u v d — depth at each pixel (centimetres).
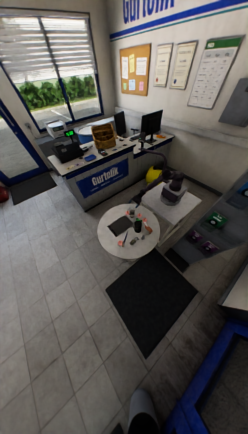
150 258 162.1
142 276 149.2
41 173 311.2
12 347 116.7
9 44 165.6
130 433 77.8
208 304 128.7
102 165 171.2
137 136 232.1
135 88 237.5
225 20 118.1
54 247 180.8
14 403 95.9
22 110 214.3
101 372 104.1
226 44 125.5
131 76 229.9
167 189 115.2
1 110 202.3
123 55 218.9
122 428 86.5
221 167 197.1
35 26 169.5
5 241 192.1
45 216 219.7
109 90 278.4
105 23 206.5
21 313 133.4
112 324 123.6
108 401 94.5
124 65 228.2
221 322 119.2
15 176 278.9
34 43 177.7
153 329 119.1
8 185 280.1
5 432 87.5
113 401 94.3
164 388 96.8
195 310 126.4
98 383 100.4
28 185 281.3
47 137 251.6
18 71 185.8
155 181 88.7
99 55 229.2
